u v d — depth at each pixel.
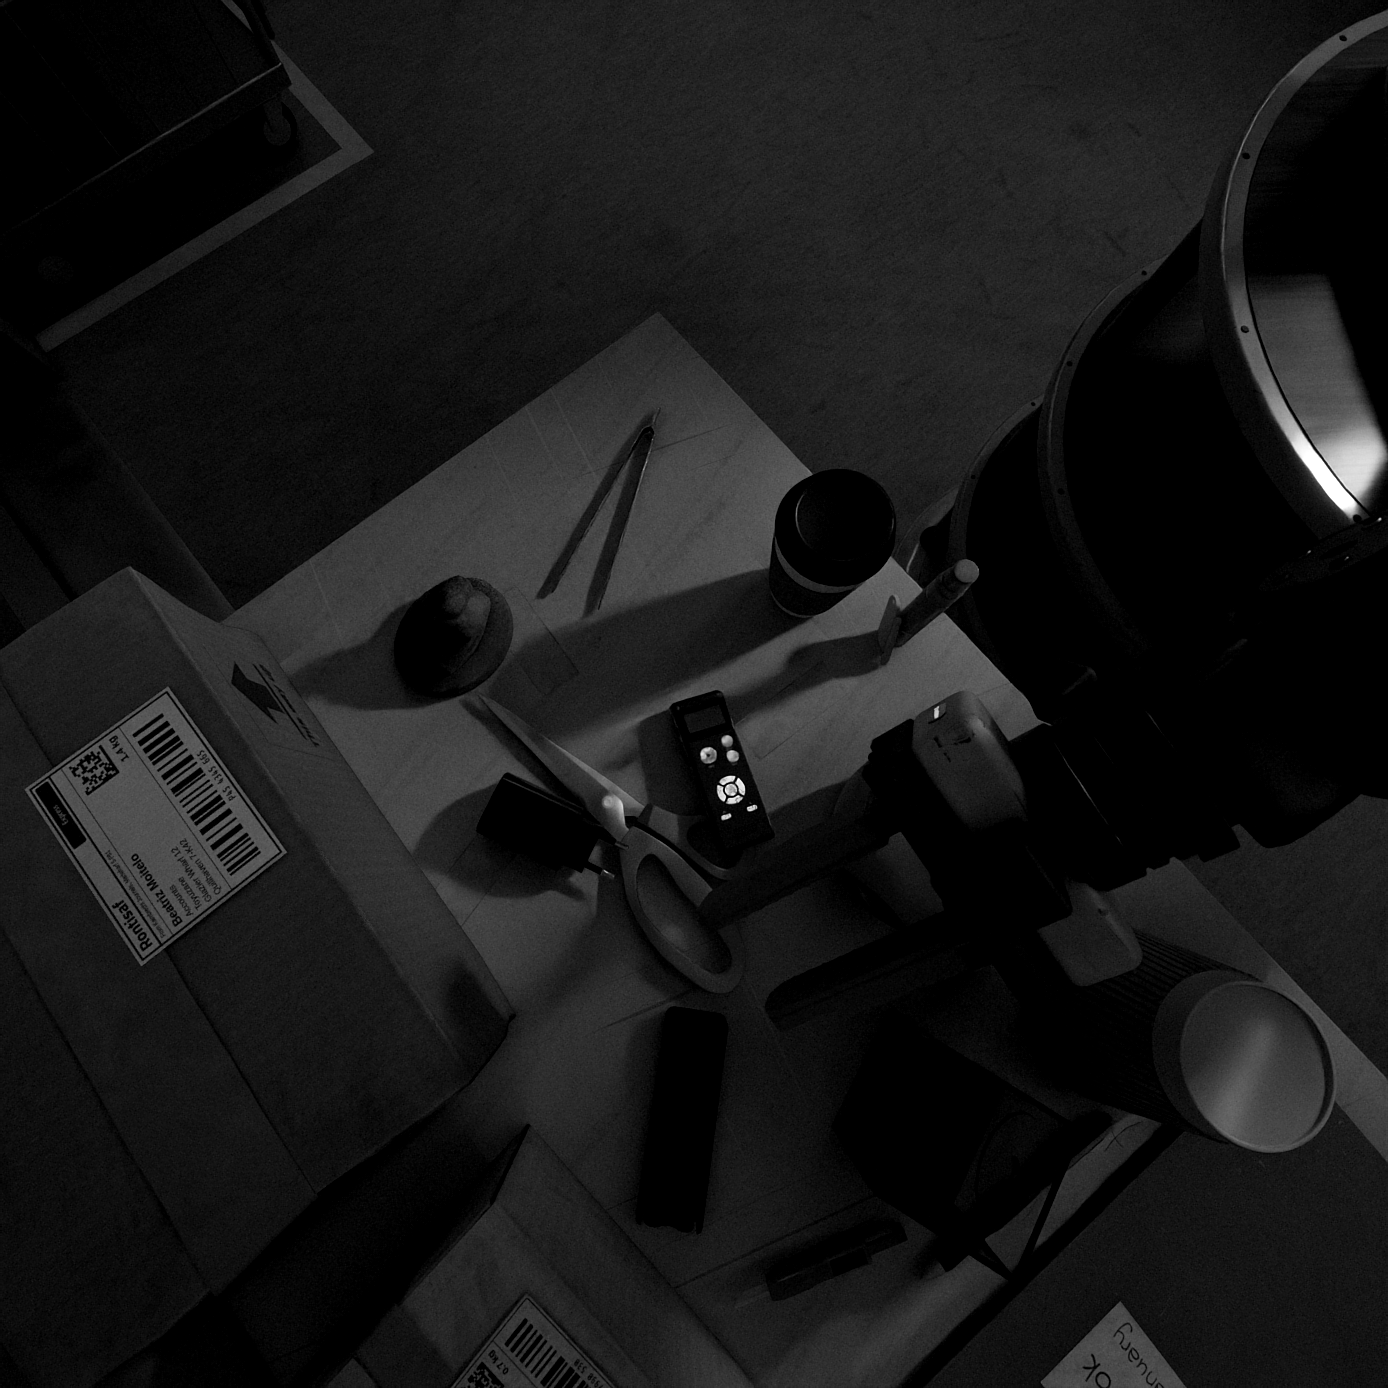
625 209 1.561
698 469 0.499
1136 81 1.675
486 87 1.622
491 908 0.433
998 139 1.628
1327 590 0.207
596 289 1.516
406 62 1.631
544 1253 0.319
